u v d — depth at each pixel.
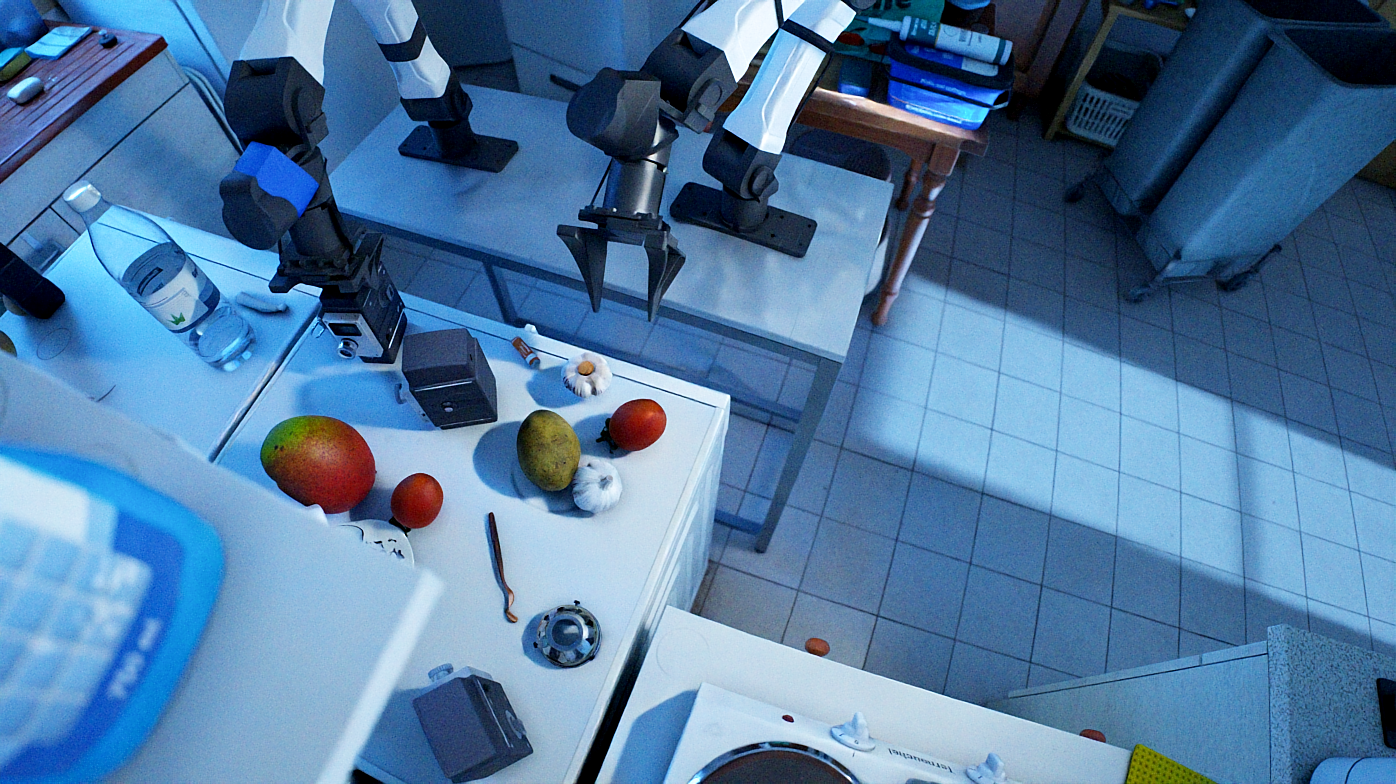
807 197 0.914
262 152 0.509
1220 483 1.612
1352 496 1.578
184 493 0.232
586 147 0.973
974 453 1.676
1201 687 0.718
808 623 1.464
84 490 0.157
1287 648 0.608
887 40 1.249
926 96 1.186
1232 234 1.668
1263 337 1.873
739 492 1.632
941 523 1.580
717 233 0.877
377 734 0.596
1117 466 1.647
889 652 1.424
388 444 0.763
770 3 0.577
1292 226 1.668
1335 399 1.748
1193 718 0.711
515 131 0.998
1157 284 1.848
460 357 0.666
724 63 0.580
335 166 1.959
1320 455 1.649
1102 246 2.067
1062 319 1.903
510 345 0.833
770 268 0.845
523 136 0.991
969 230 2.089
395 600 0.213
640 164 0.606
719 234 0.876
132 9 1.388
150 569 0.176
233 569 0.217
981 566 1.521
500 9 2.377
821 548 1.556
